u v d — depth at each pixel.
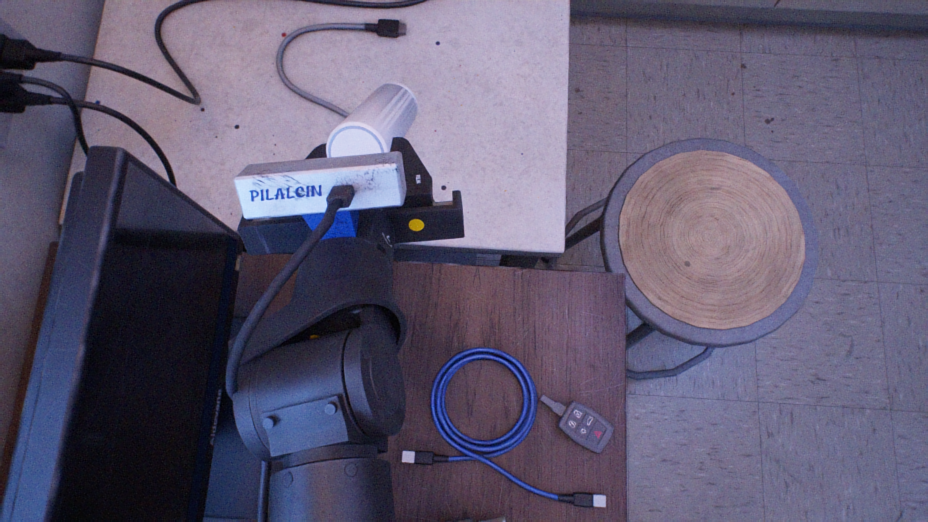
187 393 0.518
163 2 0.817
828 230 1.532
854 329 1.477
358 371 0.288
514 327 0.722
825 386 1.446
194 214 0.512
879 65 1.635
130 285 0.421
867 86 1.621
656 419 1.427
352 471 0.278
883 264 1.513
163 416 0.479
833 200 1.550
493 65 0.799
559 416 0.700
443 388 0.701
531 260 0.867
